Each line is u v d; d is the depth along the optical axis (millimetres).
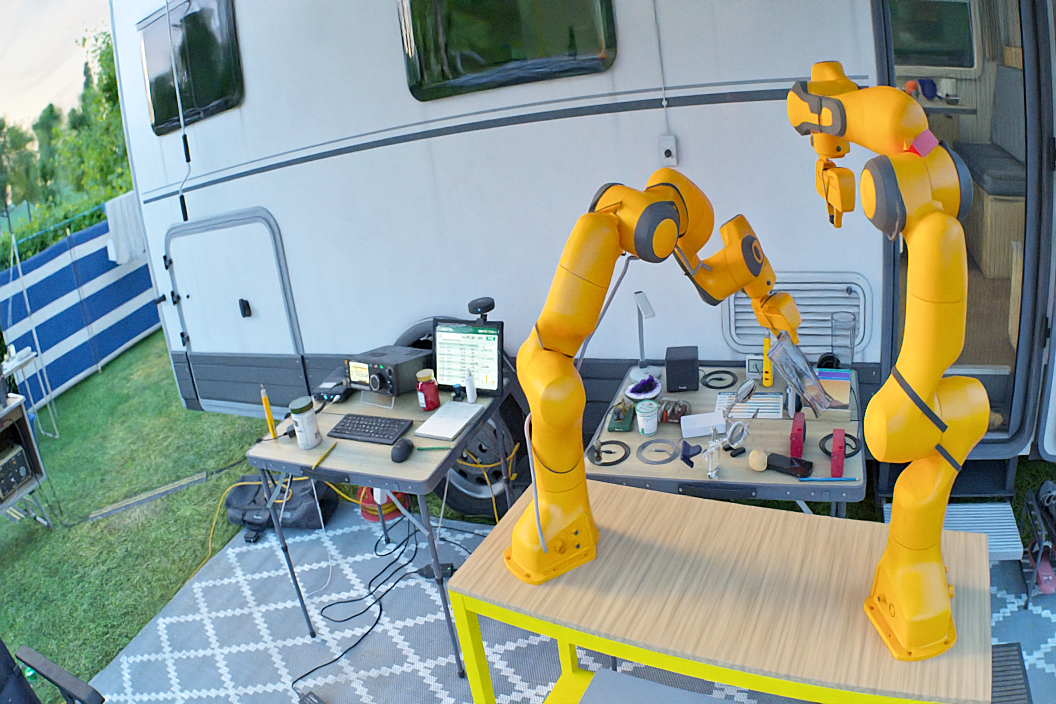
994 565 2050
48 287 5318
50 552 3130
